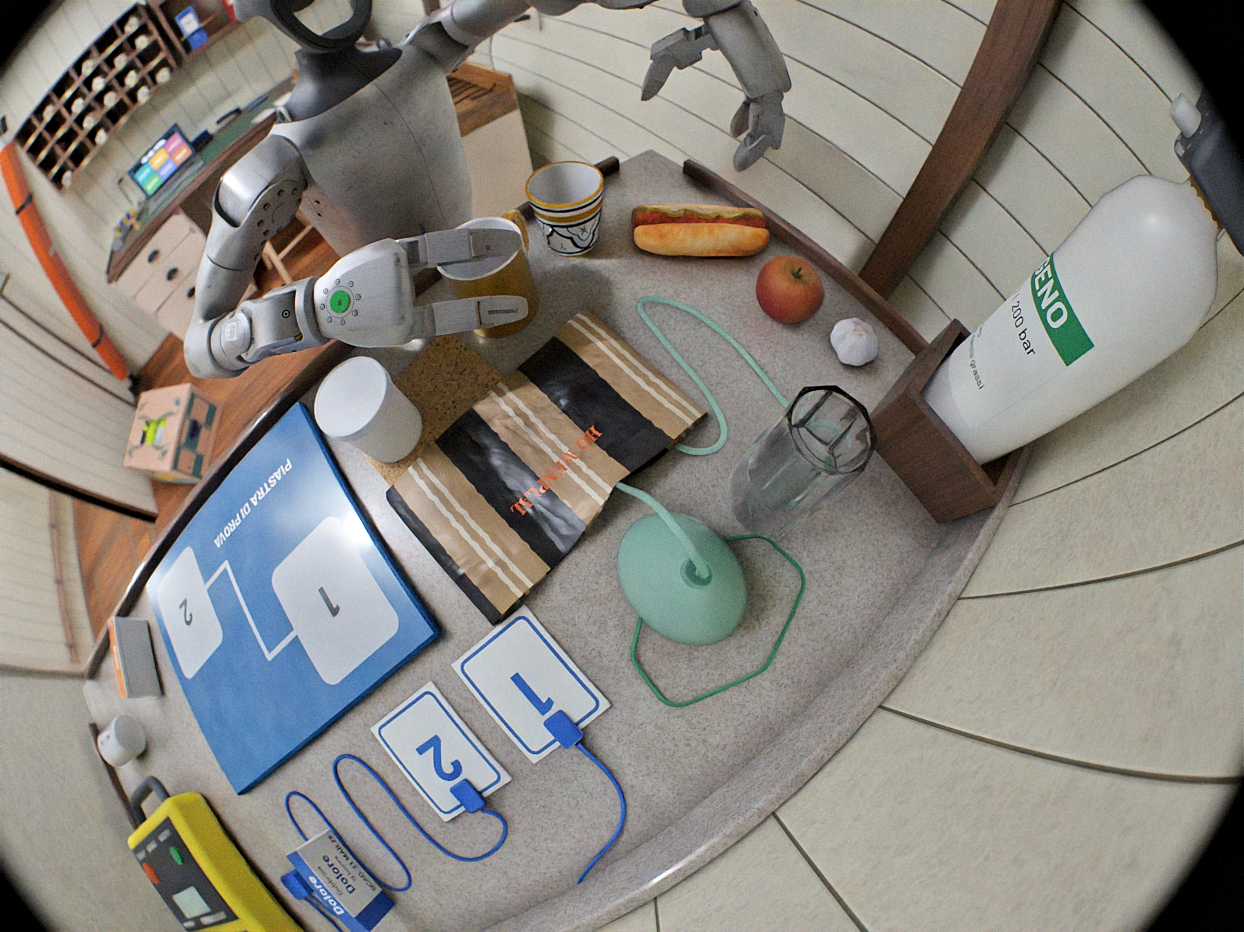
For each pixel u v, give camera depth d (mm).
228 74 964
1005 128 225
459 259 312
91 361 1223
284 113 256
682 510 373
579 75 748
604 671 339
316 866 238
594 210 394
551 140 1026
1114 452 167
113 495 1131
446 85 360
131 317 1436
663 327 426
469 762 316
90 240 934
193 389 1323
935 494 332
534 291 414
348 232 397
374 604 350
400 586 354
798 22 329
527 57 821
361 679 331
